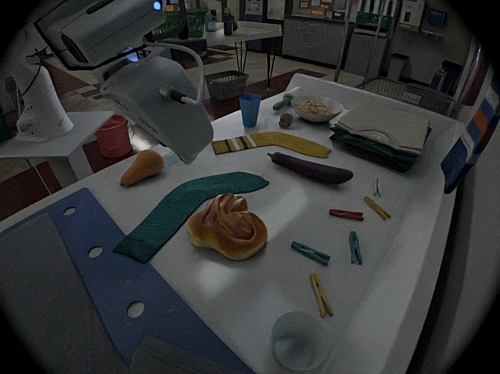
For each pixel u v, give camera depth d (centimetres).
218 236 41.9
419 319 27.3
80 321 32.8
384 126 72.4
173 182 60.1
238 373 28.8
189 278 40.4
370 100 92.6
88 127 83.6
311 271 41.8
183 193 55.6
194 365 29.3
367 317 33.1
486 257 27.5
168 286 38.6
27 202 167.3
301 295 38.4
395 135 68.0
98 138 202.3
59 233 45.7
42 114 72.5
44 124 73.9
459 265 36.0
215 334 33.1
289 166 62.0
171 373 28.5
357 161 68.9
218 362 30.3
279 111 95.6
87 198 54.2
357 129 69.7
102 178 60.9
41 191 177.4
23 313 32.2
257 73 435.8
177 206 52.8
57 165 86.1
